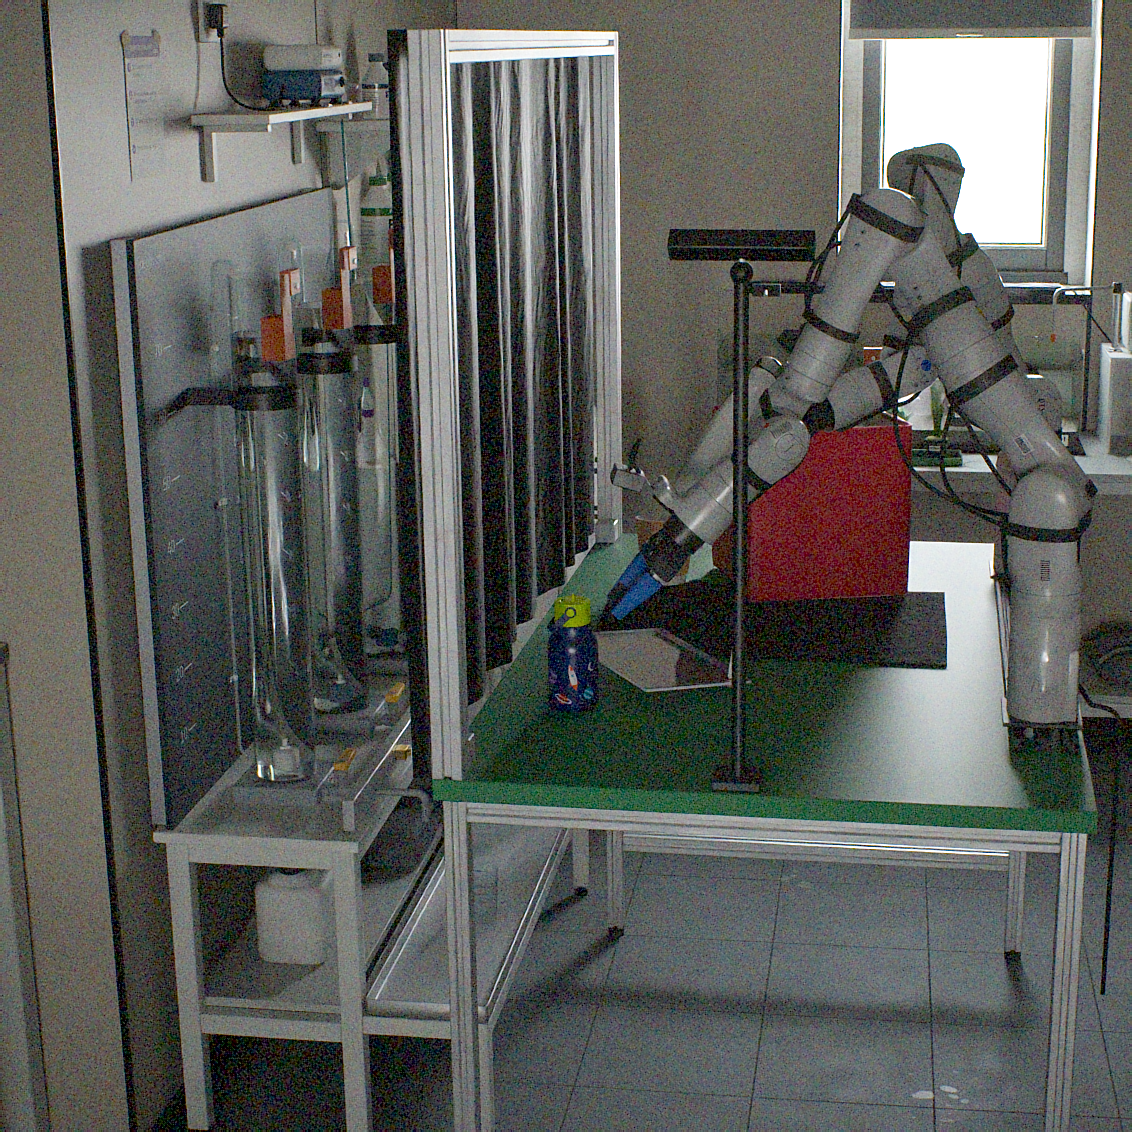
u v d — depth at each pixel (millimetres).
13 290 2747
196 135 3230
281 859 3064
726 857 4315
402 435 2419
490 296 2843
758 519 3229
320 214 3793
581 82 3528
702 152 5113
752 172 5107
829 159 5069
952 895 4104
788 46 5014
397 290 2375
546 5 5079
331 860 3052
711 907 4067
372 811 3145
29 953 2987
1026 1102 3297
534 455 3282
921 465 4738
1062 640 2589
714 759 2579
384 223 3983
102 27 2828
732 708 2467
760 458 2669
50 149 2688
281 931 3263
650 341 5258
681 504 2703
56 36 2671
